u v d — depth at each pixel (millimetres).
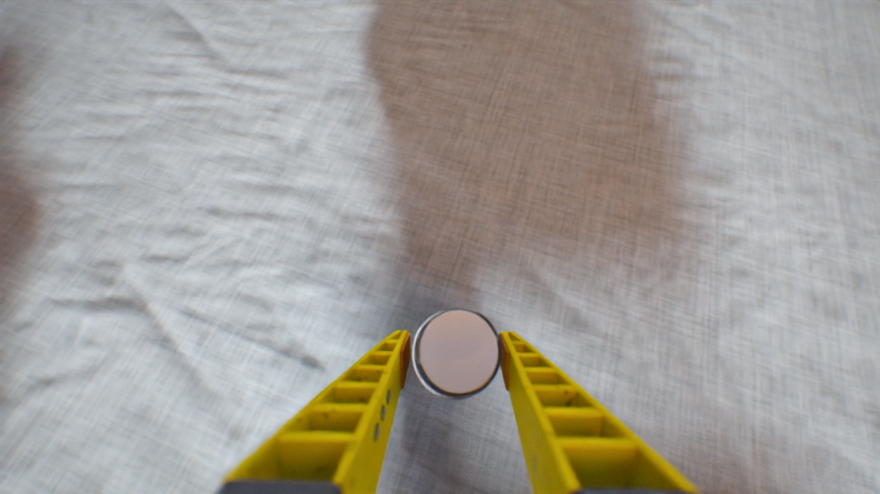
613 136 249
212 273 204
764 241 217
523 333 192
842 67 281
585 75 273
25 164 232
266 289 200
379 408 75
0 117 248
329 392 78
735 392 182
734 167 240
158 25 289
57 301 196
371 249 211
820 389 183
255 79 266
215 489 162
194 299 197
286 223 217
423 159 239
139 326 191
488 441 171
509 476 165
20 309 194
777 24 302
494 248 213
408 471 165
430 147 243
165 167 233
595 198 228
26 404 175
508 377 103
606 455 59
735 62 282
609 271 208
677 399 180
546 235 217
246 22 293
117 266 204
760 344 192
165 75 267
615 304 200
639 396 180
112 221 216
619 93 266
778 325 196
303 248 211
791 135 252
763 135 252
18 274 202
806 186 234
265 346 188
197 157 237
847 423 177
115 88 261
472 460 168
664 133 251
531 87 267
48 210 219
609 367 186
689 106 262
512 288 203
